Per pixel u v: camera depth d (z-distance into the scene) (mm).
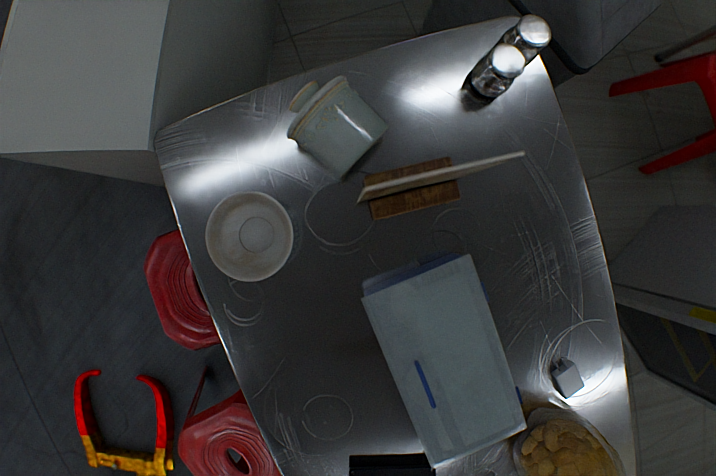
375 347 582
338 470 598
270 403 587
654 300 987
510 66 463
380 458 597
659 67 1283
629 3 585
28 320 1324
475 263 575
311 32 1263
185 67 629
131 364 1342
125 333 1333
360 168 562
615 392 596
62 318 1326
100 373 1319
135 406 1356
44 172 1281
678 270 986
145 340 1336
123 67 528
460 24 899
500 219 570
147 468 1299
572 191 568
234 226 551
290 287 573
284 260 513
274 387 585
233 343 578
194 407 1145
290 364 582
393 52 549
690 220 1095
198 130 554
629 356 1371
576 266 578
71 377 1344
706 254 923
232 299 573
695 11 1261
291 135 490
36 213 1293
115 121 534
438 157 562
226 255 540
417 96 555
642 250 1215
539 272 577
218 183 560
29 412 1355
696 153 1052
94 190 1291
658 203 1326
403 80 553
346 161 477
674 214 1198
